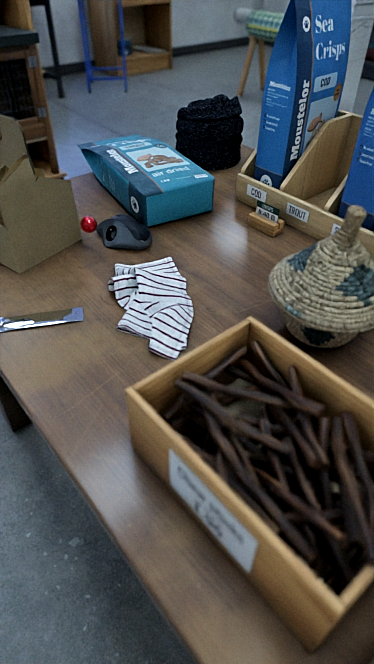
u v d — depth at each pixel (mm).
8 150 824
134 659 1010
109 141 1283
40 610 1079
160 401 568
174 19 5309
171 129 3606
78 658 1010
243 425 504
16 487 1313
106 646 1027
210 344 578
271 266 914
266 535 397
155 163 1065
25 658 1009
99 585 1121
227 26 5811
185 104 4108
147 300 795
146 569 483
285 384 601
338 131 1042
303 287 656
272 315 800
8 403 1371
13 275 882
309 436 492
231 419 507
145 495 546
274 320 790
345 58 977
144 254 942
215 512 460
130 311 793
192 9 5385
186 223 1042
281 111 952
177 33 5427
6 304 815
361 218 607
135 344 741
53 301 823
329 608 360
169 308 760
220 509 446
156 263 915
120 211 1082
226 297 837
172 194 992
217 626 445
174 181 994
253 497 458
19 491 1304
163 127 3639
